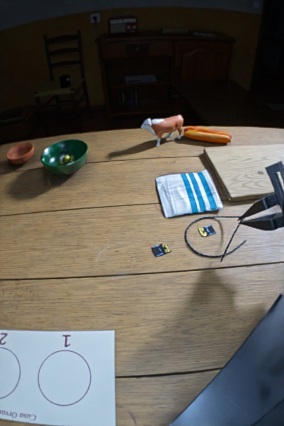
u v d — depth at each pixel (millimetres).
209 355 370
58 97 2390
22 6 1592
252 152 673
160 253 488
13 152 697
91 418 311
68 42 1953
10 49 1896
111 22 1701
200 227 529
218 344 380
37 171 669
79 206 575
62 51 1937
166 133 770
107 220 546
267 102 2752
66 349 376
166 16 1837
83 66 2042
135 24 1748
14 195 610
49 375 349
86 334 392
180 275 460
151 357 371
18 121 2220
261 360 326
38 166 683
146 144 731
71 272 467
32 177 653
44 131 2347
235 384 308
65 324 404
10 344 376
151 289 444
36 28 1789
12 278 459
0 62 1976
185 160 677
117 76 2261
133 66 2192
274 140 753
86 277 465
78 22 1814
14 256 491
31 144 694
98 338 388
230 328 395
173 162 671
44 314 415
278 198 389
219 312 414
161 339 388
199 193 580
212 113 1541
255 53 2109
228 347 376
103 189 609
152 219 545
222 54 1837
